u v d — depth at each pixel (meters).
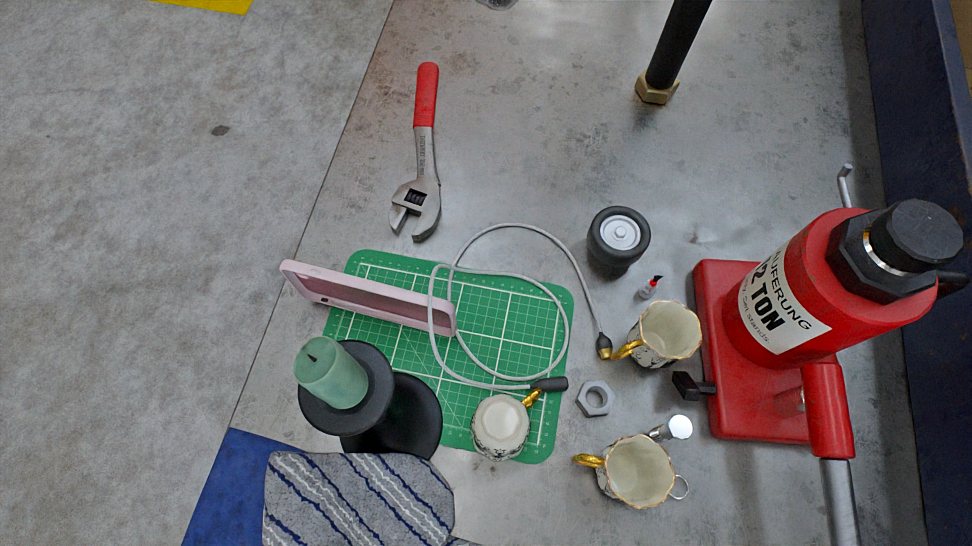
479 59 0.662
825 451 0.384
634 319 0.520
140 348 1.436
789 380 0.467
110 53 1.880
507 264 0.546
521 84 0.645
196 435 1.341
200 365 1.415
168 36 1.912
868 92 0.636
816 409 0.395
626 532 0.444
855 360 0.502
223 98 1.792
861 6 0.696
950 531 0.419
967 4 1.342
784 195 0.578
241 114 1.764
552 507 0.452
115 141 1.721
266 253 1.551
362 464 0.436
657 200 0.576
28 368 1.415
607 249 0.502
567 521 0.447
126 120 1.756
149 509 1.272
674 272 0.541
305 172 1.667
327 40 1.900
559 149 0.605
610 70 0.653
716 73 0.650
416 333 0.513
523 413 0.421
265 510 0.398
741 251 0.550
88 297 1.498
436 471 0.457
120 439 1.338
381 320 0.518
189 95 1.799
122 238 1.574
